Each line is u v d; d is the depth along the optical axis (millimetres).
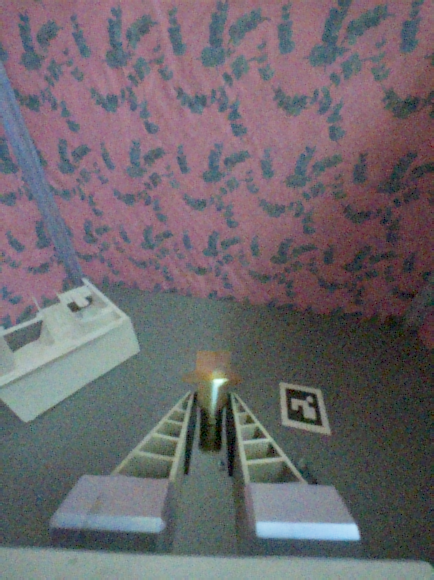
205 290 593
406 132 339
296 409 347
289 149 379
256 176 412
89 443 295
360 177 384
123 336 387
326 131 356
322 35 297
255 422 87
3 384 263
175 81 354
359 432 320
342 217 426
